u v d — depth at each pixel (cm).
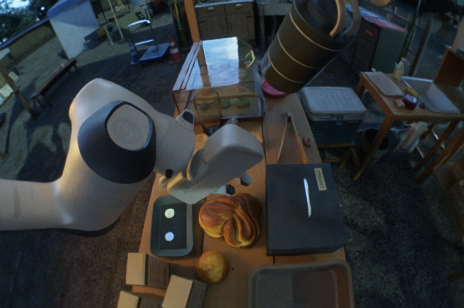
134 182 17.3
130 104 21.0
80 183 15.5
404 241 99.7
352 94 113.4
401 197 121.2
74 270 112.0
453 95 89.5
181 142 27.5
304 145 59.3
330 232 34.0
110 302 98.4
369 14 184.0
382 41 161.4
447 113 78.5
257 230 42.9
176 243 44.1
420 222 104.4
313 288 33.8
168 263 40.4
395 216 113.6
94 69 386.0
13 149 240.5
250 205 44.6
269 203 40.0
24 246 123.1
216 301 35.0
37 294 93.6
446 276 71.3
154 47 345.7
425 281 76.4
